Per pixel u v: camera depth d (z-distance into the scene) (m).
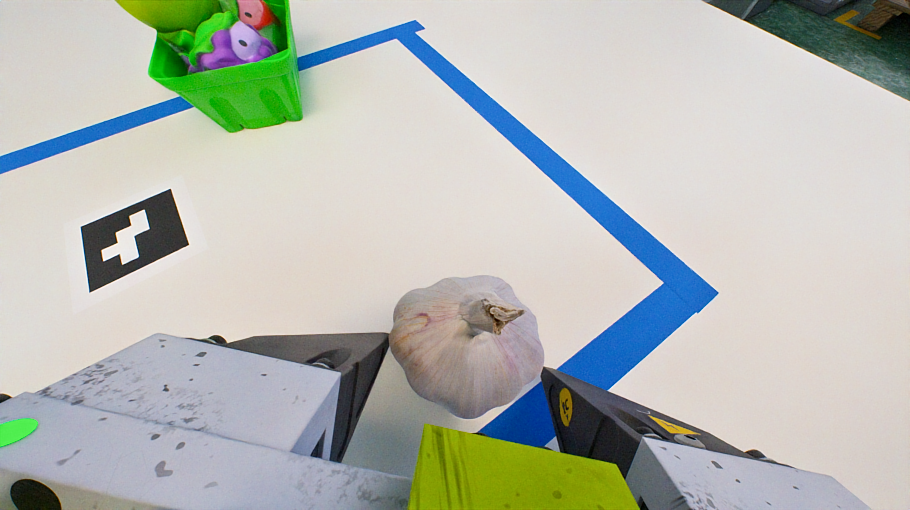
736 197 0.188
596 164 0.200
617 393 0.134
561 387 0.108
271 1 0.228
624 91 0.238
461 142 0.208
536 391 0.134
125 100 0.226
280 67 0.173
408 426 0.127
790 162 0.203
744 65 0.257
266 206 0.180
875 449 0.124
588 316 0.150
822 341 0.146
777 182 0.194
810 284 0.160
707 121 0.222
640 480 0.063
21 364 0.136
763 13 1.939
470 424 0.127
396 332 0.111
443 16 0.290
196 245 0.167
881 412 0.131
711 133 0.216
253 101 0.190
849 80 0.249
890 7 1.758
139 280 0.156
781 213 0.182
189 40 0.169
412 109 0.224
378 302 0.153
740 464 0.062
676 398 0.133
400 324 0.111
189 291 0.154
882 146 0.212
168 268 0.160
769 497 0.056
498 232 0.173
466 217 0.178
